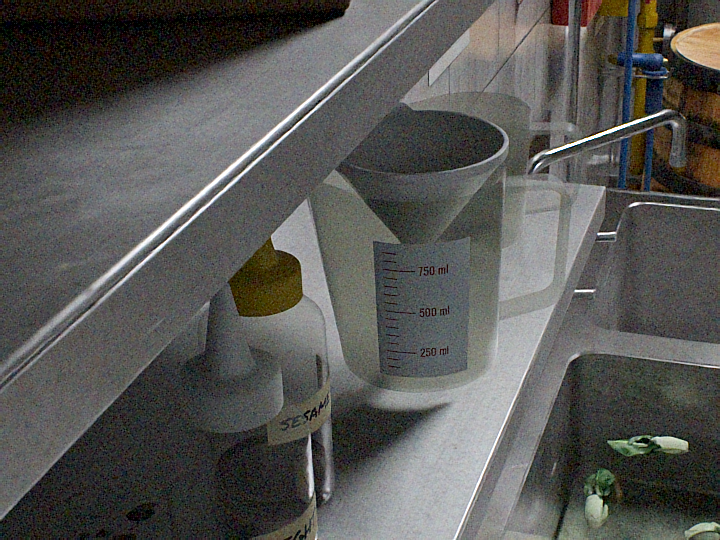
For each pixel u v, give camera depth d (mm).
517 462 1582
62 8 465
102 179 324
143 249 286
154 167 331
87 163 335
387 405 773
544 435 1659
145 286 289
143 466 724
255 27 456
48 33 460
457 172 714
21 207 309
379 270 747
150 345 295
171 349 848
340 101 402
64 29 464
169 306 302
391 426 752
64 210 306
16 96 392
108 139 352
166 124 362
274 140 354
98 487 707
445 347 768
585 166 3034
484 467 710
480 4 568
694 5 3974
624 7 2899
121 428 761
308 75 400
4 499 243
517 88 2147
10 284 270
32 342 247
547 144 2356
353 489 696
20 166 335
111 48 438
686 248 2328
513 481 1545
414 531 660
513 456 1594
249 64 413
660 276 2368
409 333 761
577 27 2049
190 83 397
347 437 743
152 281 292
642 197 2336
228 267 333
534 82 2288
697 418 1819
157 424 764
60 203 310
